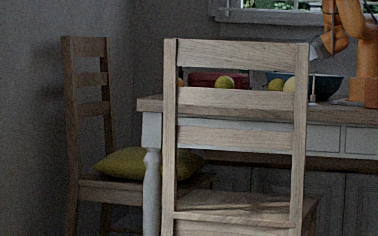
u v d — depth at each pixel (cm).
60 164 324.2
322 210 360.9
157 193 277.5
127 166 299.5
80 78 309.1
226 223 246.7
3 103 269.1
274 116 264.7
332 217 359.6
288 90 285.3
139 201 296.3
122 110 403.3
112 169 299.9
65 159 329.5
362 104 278.6
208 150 393.5
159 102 271.7
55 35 311.1
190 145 274.9
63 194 329.2
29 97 290.3
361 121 259.5
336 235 360.1
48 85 307.3
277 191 363.8
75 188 301.1
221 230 247.8
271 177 363.5
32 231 299.0
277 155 384.9
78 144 301.5
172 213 249.7
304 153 237.7
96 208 371.6
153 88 416.5
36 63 294.7
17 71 278.7
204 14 408.6
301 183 239.4
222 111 267.9
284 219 244.2
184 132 245.8
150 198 277.0
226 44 237.1
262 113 265.4
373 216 356.0
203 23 409.1
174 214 249.6
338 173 357.3
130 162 299.8
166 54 242.1
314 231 280.1
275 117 264.7
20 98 282.6
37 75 296.3
